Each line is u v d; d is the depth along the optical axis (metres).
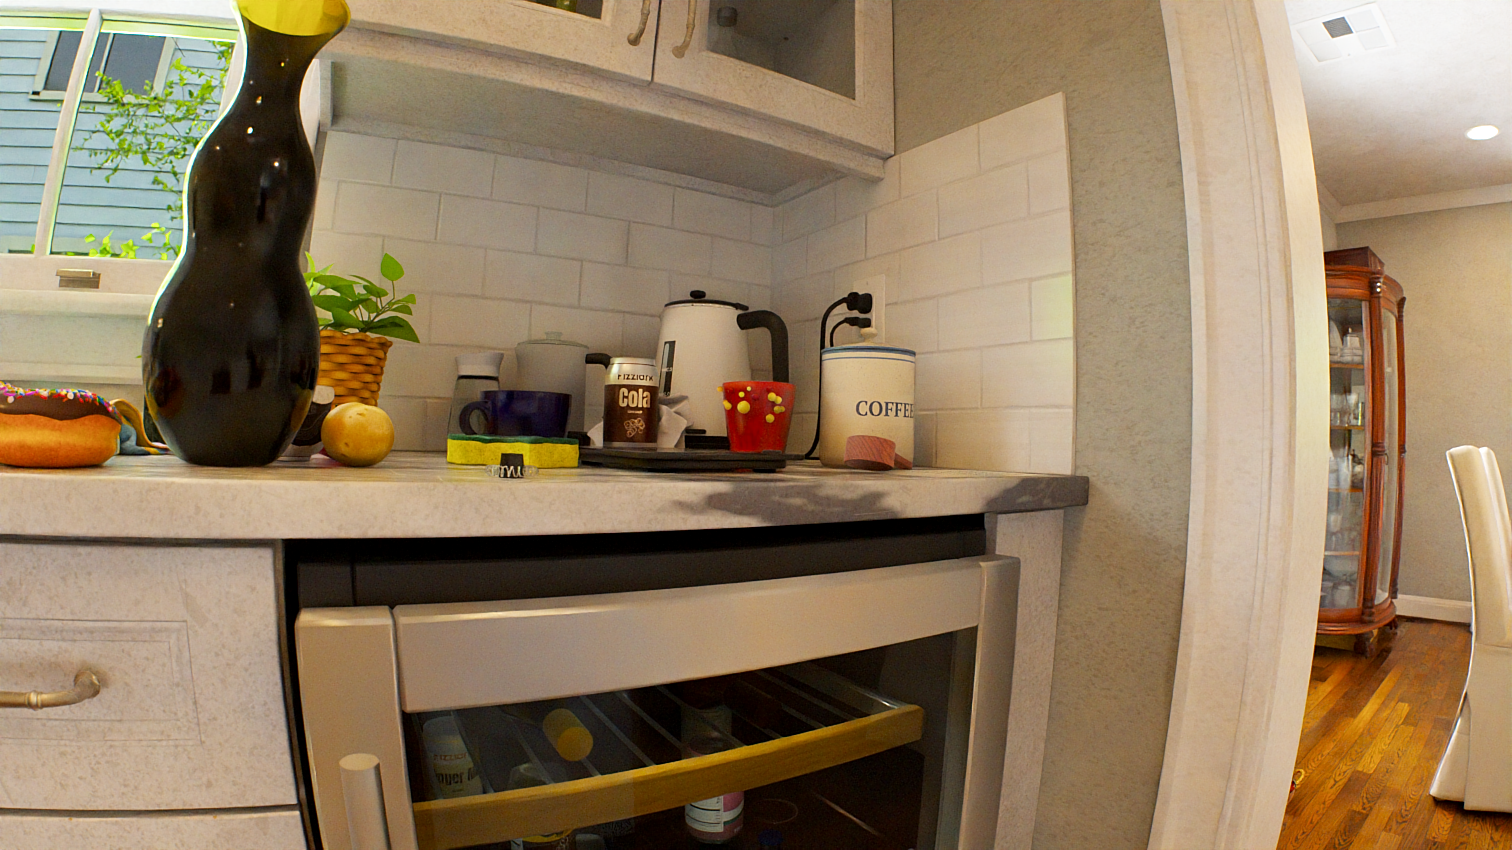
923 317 0.955
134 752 0.295
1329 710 2.095
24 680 0.263
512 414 0.754
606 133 0.984
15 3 0.565
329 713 0.336
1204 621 0.606
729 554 0.535
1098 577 0.729
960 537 0.678
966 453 0.887
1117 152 0.711
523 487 0.413
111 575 0.296
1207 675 0.600
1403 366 3.013
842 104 0.955
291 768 0.352
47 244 0.655
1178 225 0.655
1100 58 0.721
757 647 0.495
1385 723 1.896
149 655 0.312
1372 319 2.645
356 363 0.702
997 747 0.651
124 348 0.695
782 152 0.938
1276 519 0.559
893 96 1.010
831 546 0.589
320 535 0.346
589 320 1.085
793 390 0.832
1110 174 0.721
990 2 0.855
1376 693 2.180
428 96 0.824
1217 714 0.587
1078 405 0.760
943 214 0.925
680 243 1.171
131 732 0.298
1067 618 0.759
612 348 1.108
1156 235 0.677
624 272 1.116
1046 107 0.780
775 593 0.504
